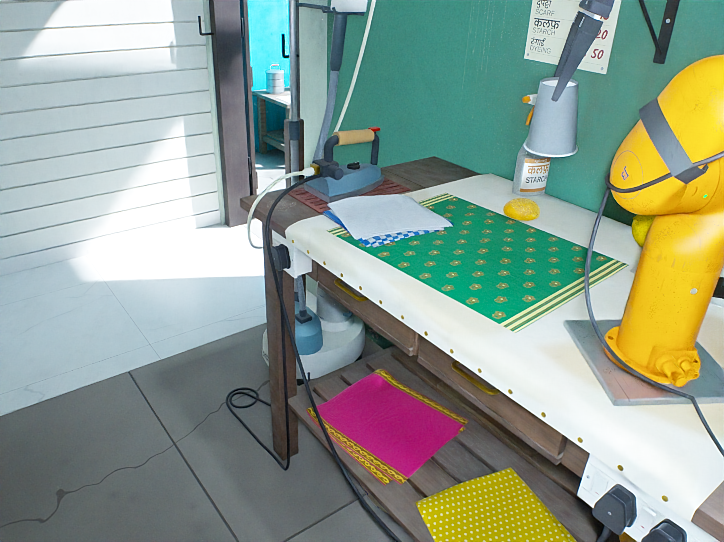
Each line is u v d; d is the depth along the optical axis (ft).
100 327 7.518
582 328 2.819
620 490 2.410
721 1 3.382
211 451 5.734
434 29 5.255
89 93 8.346
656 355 2.435
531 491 4.498
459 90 5.214
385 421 5.132
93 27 8.034
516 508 4.352
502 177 5.088
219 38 8.871
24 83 7.792
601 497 2.427
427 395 5.465
